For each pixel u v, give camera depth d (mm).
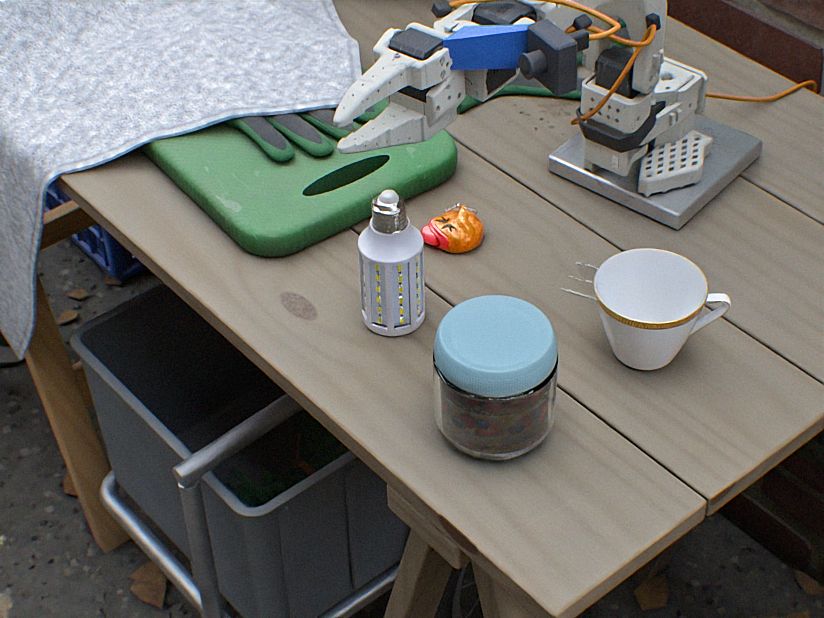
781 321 1180
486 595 1117
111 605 1920
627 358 1129
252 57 1402
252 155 1312
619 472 1067
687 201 1265
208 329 1771
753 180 1315
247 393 1873
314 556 1556
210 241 1270
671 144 1299
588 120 1235
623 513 1040
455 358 1024
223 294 1219
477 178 1325
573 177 1311
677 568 1942
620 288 1153
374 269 1138
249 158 1308
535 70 940
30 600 1928
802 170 1323
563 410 1114
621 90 1199
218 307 1207
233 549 1534
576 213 1286
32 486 2070
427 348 1166
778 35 1535
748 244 1250
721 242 1253
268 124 1323
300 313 1200
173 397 1789
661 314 1162
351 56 1403
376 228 1124
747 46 1576
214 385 1827
